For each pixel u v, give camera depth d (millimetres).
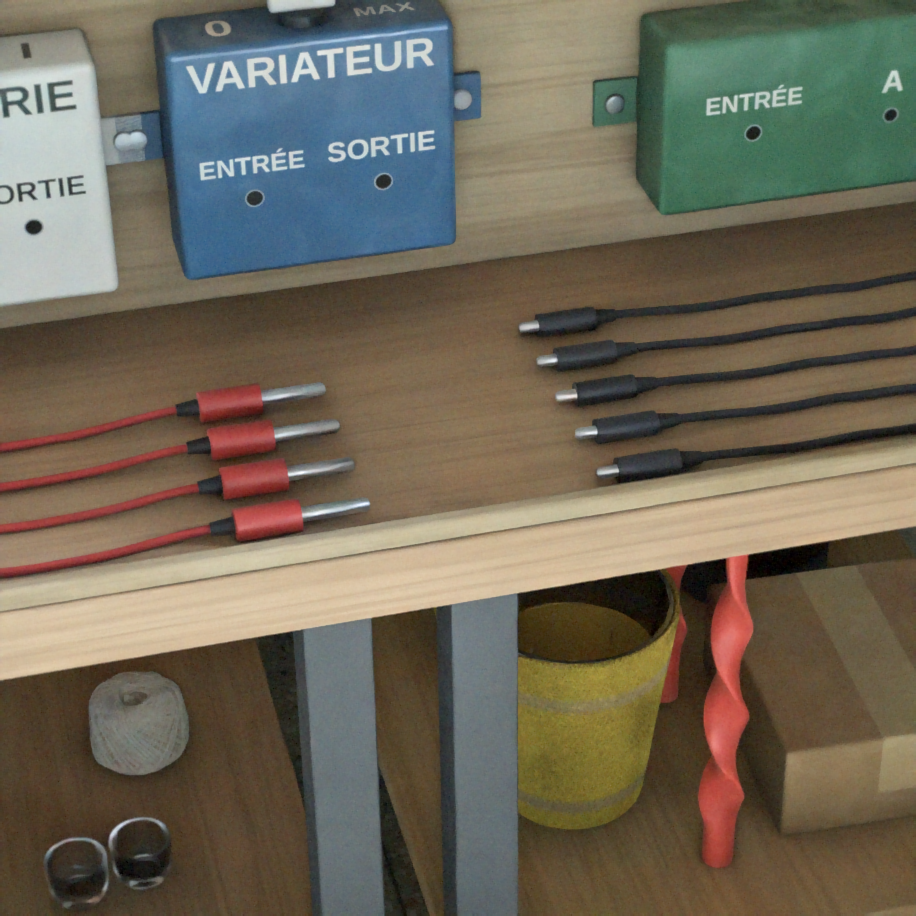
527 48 1105
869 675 1705
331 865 1422
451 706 1382
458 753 1398
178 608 957
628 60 1122
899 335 1102
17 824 1703
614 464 1003
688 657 1850
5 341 1109
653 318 1118
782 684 1698
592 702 1594
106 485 1009
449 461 1021
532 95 1120
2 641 944
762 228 1189
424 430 1041
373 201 1081
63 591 938
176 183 1054
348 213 1082
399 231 1094
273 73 1034
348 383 1074
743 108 1104
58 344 1106
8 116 1014
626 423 1026
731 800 1624
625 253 1170
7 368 1089
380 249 1096
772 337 1102
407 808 1711
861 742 1645
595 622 1690
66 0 1036
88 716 1801
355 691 1352
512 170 1140
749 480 995
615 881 1647
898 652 1726
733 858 1664
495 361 1088
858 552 1961
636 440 1032
